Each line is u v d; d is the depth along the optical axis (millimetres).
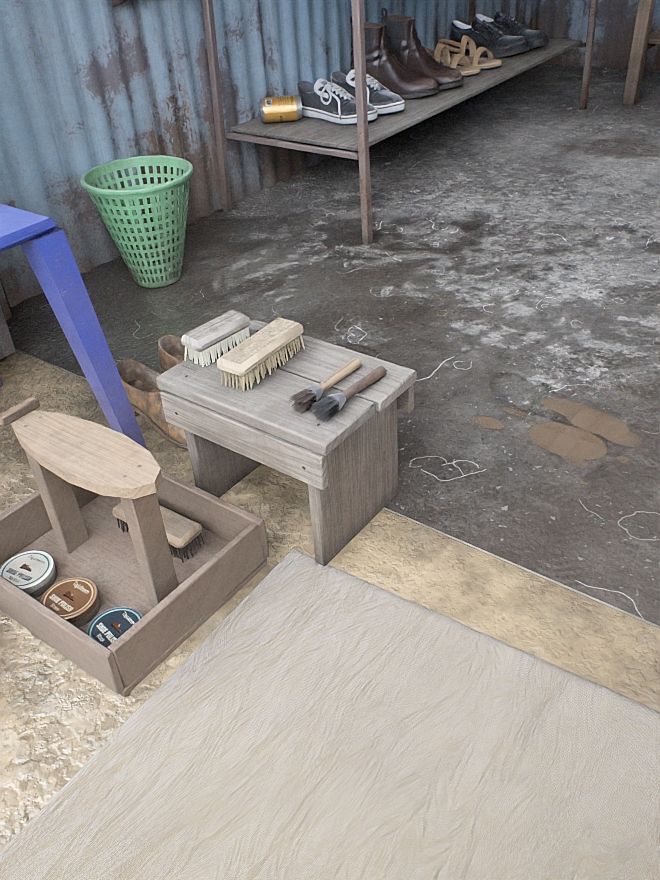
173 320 1827
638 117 2901
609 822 835
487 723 936
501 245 2058
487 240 2090
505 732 926
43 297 1968
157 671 1028
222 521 1179
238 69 2286
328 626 1068
